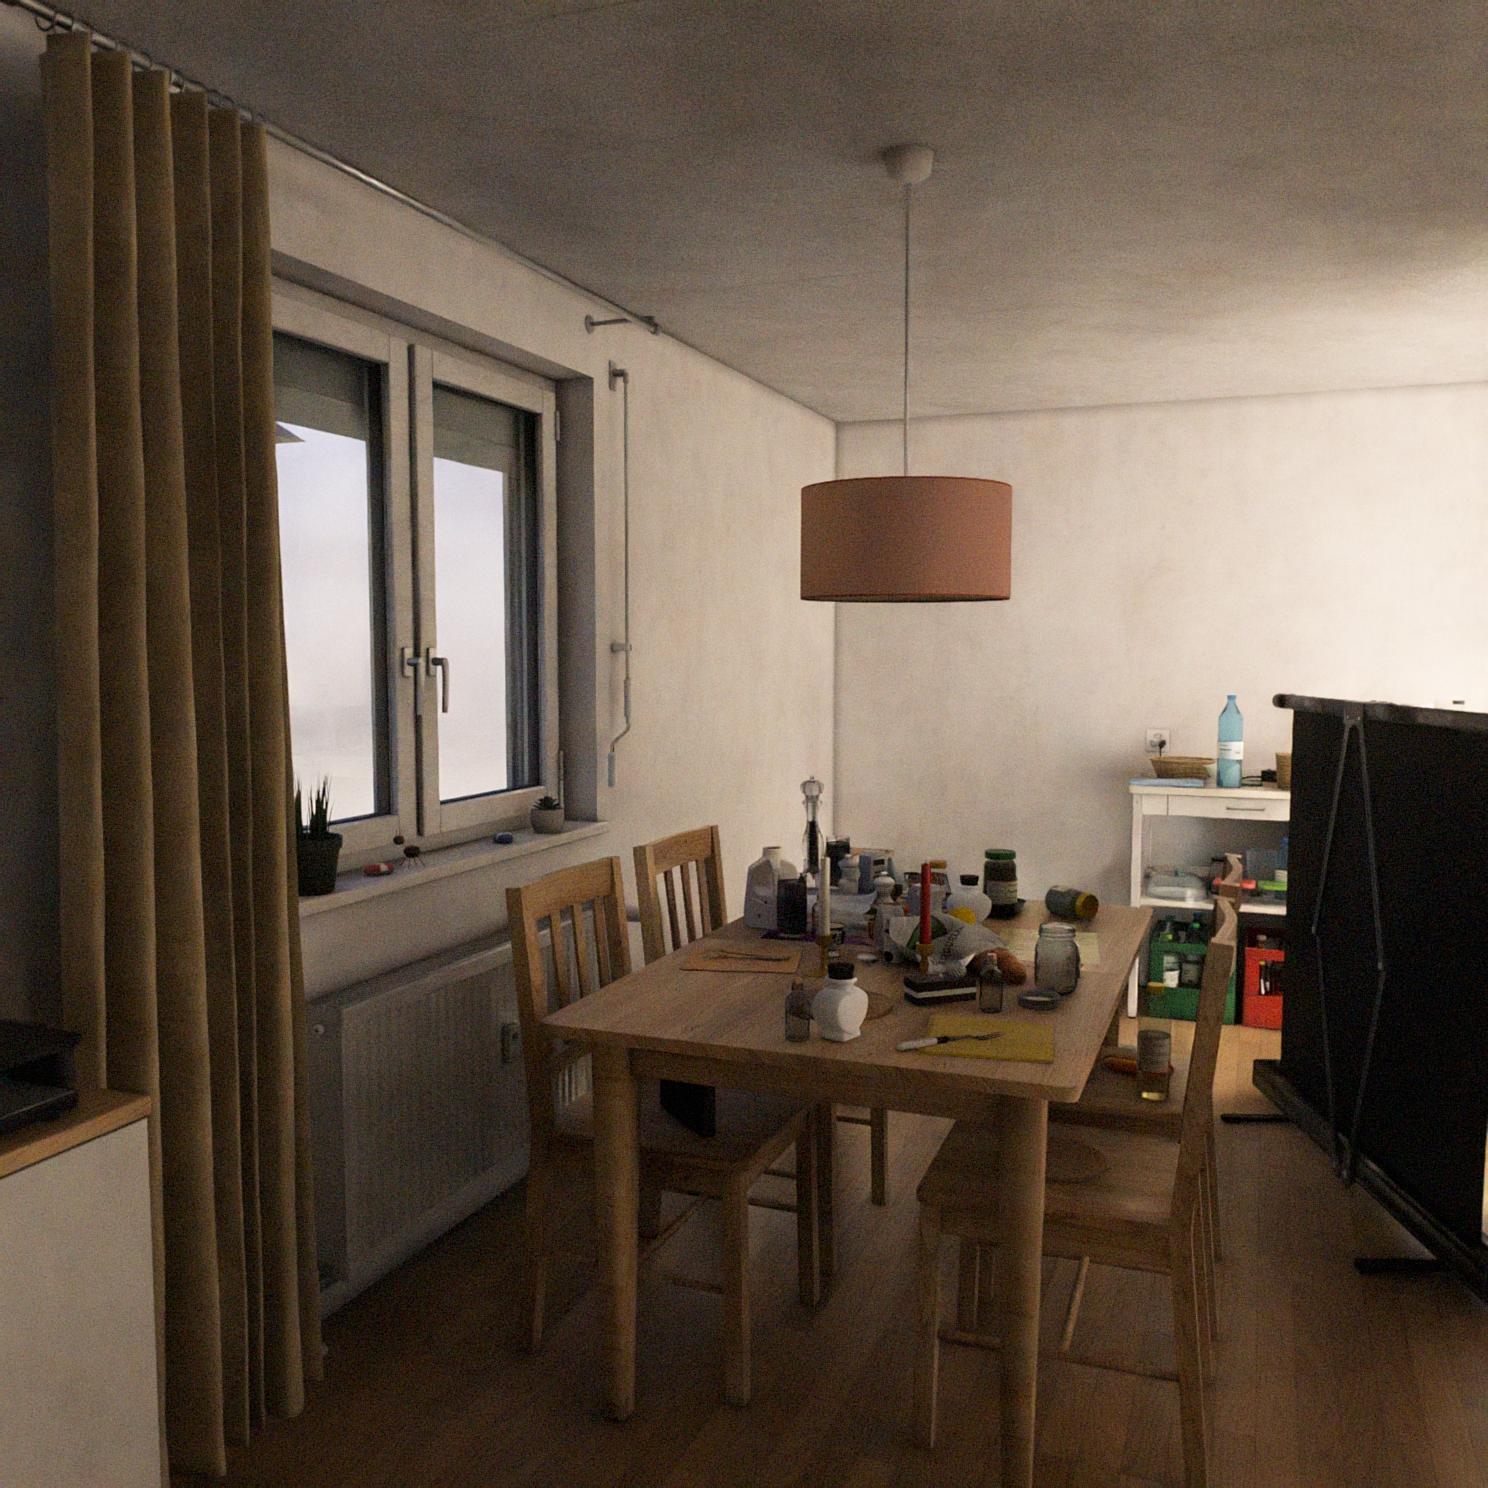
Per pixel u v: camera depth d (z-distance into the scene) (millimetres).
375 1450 2237
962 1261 2595
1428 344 4166
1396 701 4933
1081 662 5347
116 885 1919
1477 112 2359
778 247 3164
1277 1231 3080
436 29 2048
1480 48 2107
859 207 2875
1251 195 2794
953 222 2975
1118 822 5341
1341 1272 2879
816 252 3204
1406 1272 2879
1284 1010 3855
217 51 2125
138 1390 1669
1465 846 2828
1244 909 4667
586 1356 2534
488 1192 3233
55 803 2050
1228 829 5188
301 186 2521
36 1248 1522
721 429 4479
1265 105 2330
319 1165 2556
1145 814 5222
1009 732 5476
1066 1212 2132
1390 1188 3081
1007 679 5463
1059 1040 2112
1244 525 5081
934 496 2414
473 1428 2300
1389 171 2652
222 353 2053
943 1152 2381
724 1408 2361
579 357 3549
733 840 4699
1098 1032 2156
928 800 5626
